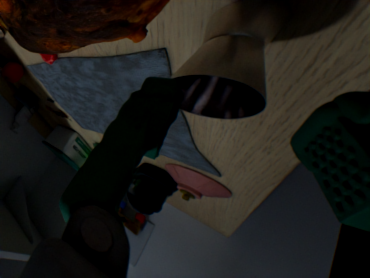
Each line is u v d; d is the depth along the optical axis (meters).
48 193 0.916
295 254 0.439
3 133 0.766
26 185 0.937
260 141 0.193
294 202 0.485
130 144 0.076
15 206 0.788
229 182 0.290
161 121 0.078
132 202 0.485
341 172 0.054
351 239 1.296
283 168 0.202
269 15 0.107
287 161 0.191
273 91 0.148
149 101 0.091
